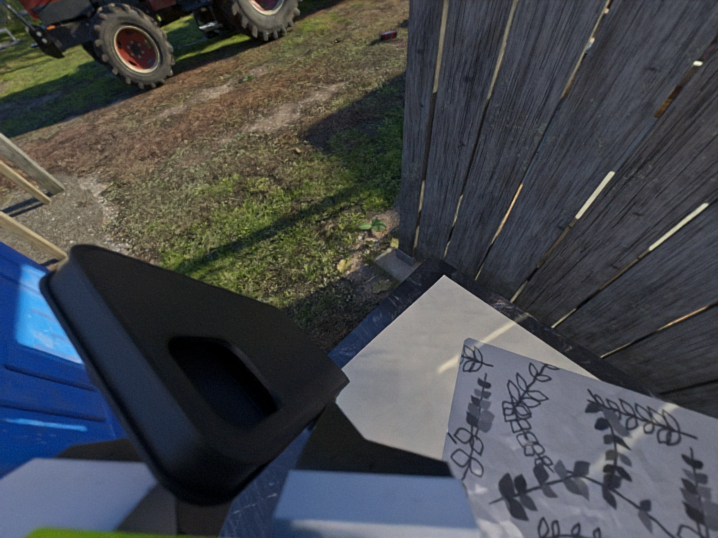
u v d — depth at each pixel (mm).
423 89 739
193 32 4958
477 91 655
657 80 442
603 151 549
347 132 2166
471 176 813
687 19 388
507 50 563
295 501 54
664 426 271
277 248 1574
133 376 61
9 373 711
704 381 679
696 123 440
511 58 566
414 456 69
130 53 3228
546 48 517
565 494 253
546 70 537
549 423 285
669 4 392
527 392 304
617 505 244
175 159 2333
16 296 925
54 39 3075
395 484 57
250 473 69
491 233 890
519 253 856
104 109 3293
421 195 1025
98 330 66
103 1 3193
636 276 646
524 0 499
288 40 3912
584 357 319
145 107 3137
